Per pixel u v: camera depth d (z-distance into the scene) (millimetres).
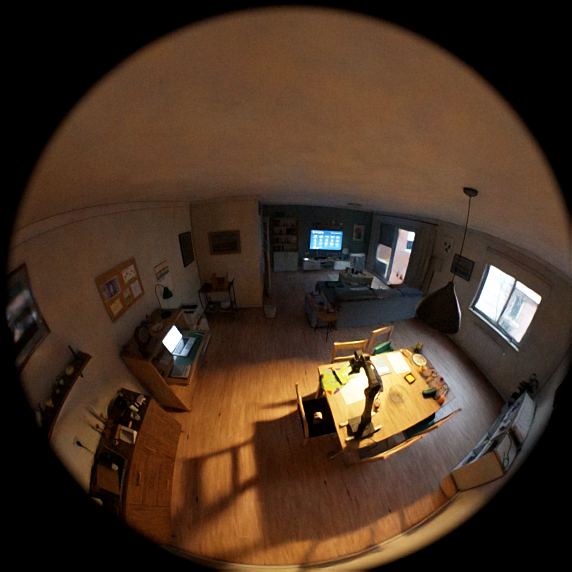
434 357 2341
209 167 802
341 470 1047
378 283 5404
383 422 986
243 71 120
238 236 3100
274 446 1339
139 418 729
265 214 5338
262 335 3060
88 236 655
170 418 1124
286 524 485
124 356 1025
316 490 858
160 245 1890
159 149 371
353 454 1203
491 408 951
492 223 835
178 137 340
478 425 869
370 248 6235
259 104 258
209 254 3195
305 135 472
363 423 918
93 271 767
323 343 2902
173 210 2116
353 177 1102
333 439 1396
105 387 705
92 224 673
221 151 581
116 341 1014
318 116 324
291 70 130
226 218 2919
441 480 503
